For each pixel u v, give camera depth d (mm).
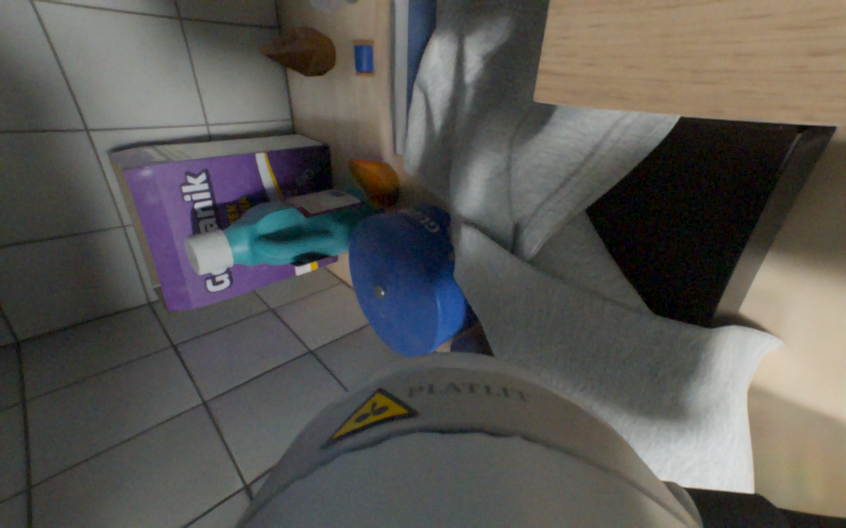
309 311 757
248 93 753
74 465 503
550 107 290
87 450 517
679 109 195
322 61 643
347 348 668
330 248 620
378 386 72
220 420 546
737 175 224
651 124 235
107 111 646
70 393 592
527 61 385
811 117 168
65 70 609
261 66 753
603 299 281
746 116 180
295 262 635
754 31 173
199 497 463
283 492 53
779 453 348
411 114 526
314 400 573
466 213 396
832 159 279
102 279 717
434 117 476
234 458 501
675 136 239
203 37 688
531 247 308
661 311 271
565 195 282
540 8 362
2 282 648
